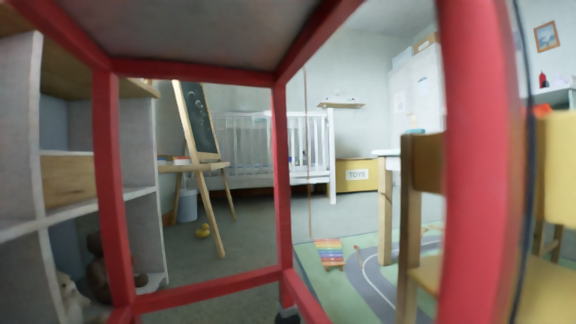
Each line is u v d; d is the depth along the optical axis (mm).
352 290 622
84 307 399
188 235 1157
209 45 310
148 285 587
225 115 1603
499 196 83
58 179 346
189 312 546
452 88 101
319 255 828
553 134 122
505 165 81
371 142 2715
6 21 200
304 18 256
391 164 697
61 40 205
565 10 998
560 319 147
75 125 596
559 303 169
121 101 623
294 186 2515
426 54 1999
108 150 313
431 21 2369
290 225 454
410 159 295
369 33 2654
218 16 244
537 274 234
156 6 214
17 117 244
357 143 2674
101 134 308
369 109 2691
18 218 249
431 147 256
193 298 374
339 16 215
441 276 111
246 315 538
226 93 2326
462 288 99
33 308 254
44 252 263
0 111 237
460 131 99
